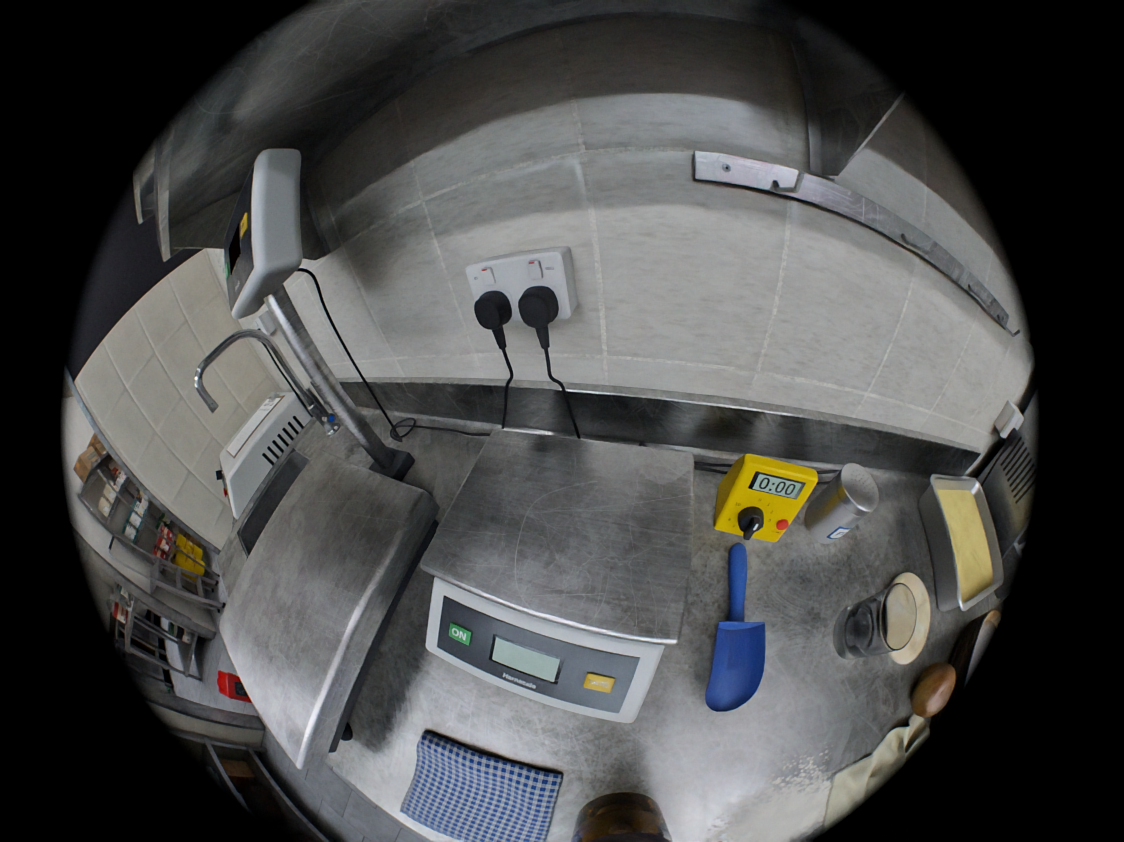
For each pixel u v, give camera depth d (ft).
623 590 0.629
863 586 0.534
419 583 1.029
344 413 1.024
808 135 0.227
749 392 1.015
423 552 1.028
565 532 0.781
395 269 1.096
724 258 0.689
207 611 2.374
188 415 1.488
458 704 0.640
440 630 0.734
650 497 0.810
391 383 1.711
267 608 0.595
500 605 0.722
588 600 0.627
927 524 0.436
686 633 0.732
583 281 0.937
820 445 0.951
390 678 0.700
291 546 0.833
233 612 0.530
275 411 2.134
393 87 0.370
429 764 0.411
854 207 0.292
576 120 0.494
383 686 0.667
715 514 1.000
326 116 0.358
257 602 0.606
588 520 0.796
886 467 0.796
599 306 0.996
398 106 0.458
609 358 1.159
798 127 0.229
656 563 0.662
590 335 1.102
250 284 0.417
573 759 0.457
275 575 0.719
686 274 0.786
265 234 0.338
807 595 0.651
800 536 0.834
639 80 0.328
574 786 0.366
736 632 0.660
